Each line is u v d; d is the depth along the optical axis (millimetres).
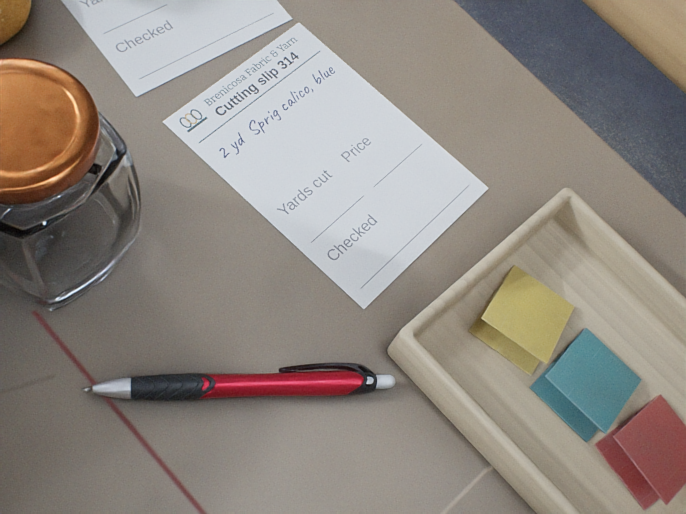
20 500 360
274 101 463
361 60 485
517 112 489
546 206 431
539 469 375
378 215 445
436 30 504
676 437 410
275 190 441
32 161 312
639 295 442
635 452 390
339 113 467
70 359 388
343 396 403
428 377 393
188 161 439
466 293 429
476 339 421
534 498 386
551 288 440
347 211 443
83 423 377
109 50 457
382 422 401
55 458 369
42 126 318
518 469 380
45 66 328
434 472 396
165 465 376
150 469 374
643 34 472
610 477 404
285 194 441
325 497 383
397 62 489
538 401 413
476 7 1707
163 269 413
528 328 410
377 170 456
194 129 447
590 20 1747
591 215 434
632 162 1618
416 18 505
